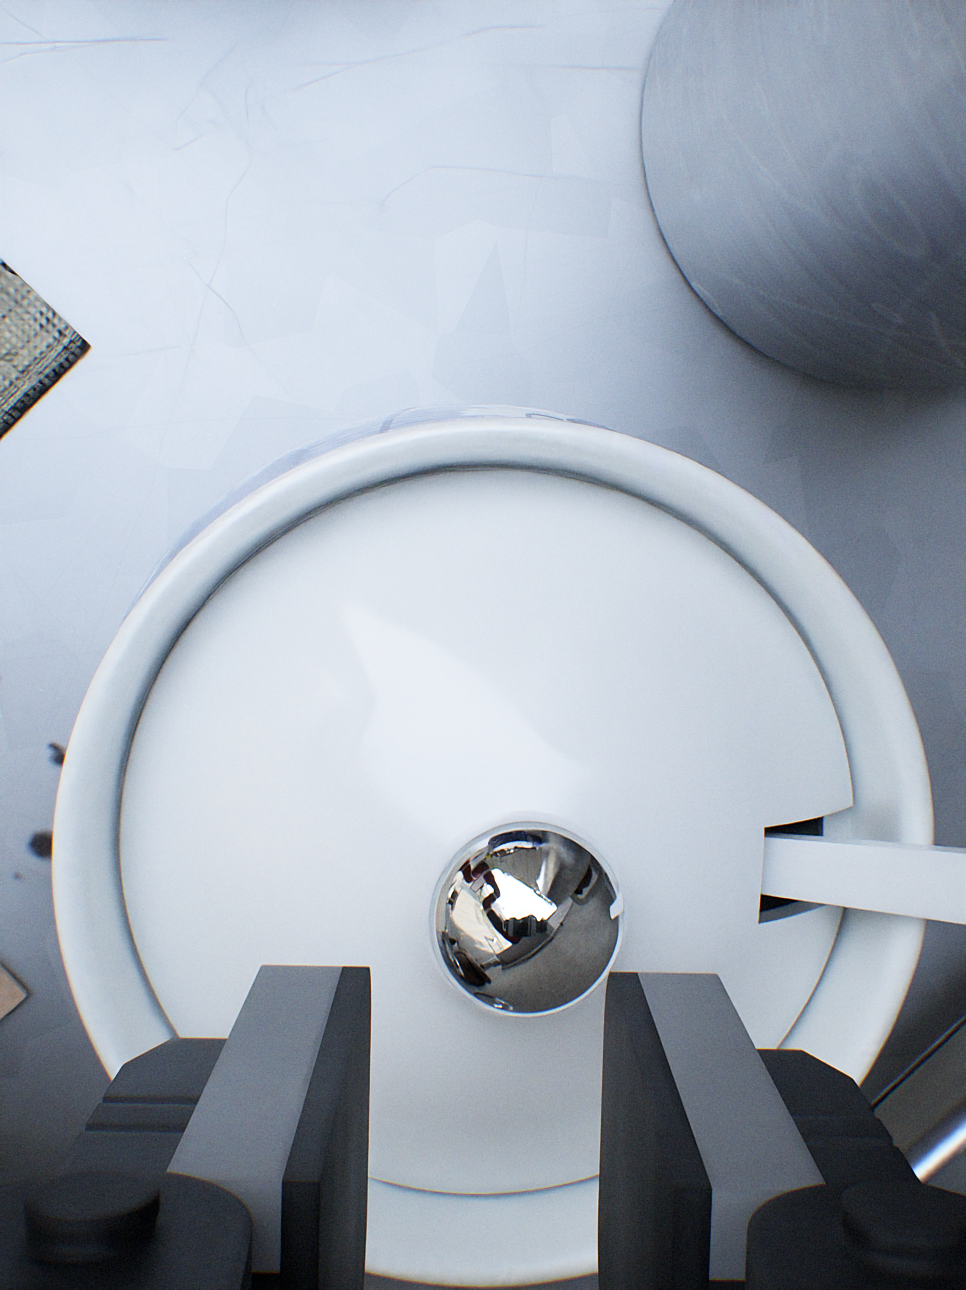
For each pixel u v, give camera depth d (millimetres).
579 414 267
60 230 256
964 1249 63
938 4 132
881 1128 90
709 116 212
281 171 259
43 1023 268
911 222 164
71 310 258
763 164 195
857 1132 90
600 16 261
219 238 259
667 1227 74
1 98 254
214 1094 81
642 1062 88
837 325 216
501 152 262
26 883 266
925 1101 268
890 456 273
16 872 266
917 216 161
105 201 257
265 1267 72
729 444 270
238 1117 79
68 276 257
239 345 261
